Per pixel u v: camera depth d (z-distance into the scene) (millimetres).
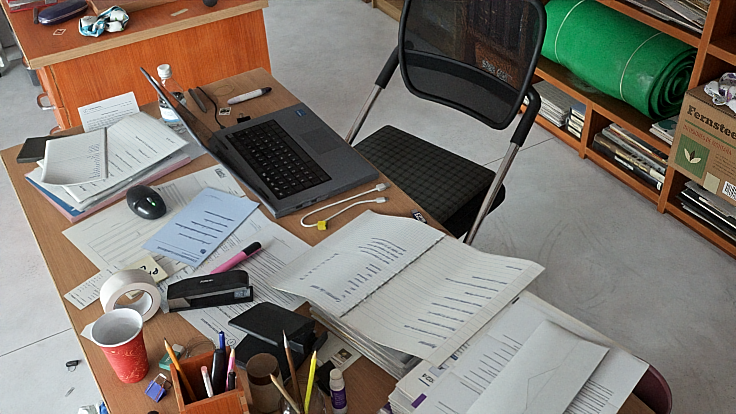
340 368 1204
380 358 1188
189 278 1315
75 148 1710
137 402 1169
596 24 2671
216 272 1376
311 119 1769
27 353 2234
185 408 986
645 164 2636
